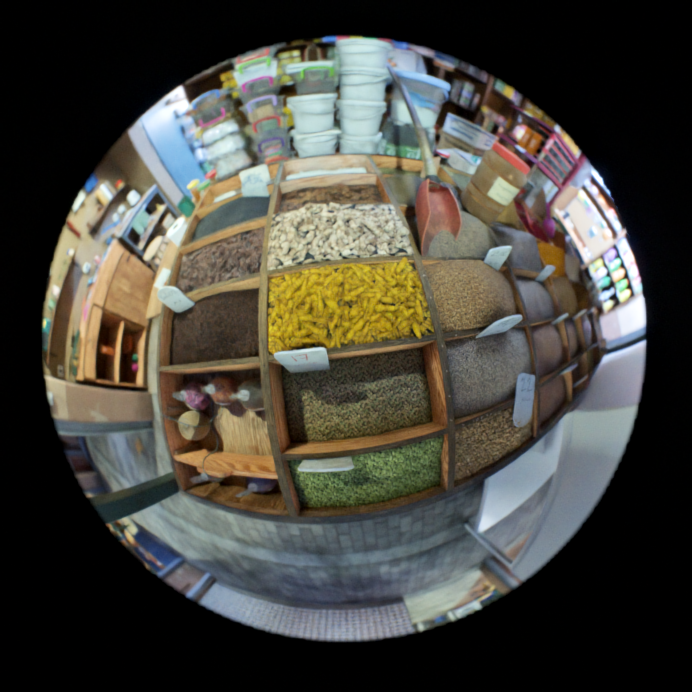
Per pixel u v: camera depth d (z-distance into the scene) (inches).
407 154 20.08
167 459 37.61
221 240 16.16
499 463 10.80
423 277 14.09
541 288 15.75
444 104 21.17
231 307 14.11
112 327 32.49
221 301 14.07
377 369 15.37
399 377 15.12
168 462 37.33
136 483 29.38
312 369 14.95
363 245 13.92
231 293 14.84
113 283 25.82
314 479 11.85
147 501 4.68
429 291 13.84
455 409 13.12
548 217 15.48
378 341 13.04
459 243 14.31
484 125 20.48
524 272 15.71
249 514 9.73
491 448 11.60
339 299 12.92
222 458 13.01
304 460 11.16
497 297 12.44
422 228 12.96
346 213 13.84
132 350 43.27
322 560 31.01
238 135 12.39
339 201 17.49
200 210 16.51
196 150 48.76
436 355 13.27
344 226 13.81
